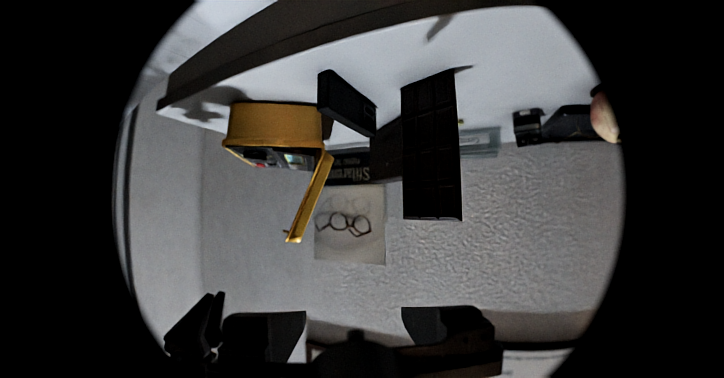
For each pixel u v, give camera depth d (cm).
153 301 72.9
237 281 86.0
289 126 32.5
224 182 90.6
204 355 24.2
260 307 81.4
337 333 69.9
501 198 55.7
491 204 56.5
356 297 68.1
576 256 48.7
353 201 60.2
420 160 26.5
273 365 11.6
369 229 58.0
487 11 15.8
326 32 20.6
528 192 53.5
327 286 71.8
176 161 86.2
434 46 20.7
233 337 12.3
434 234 61.1
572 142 50.1
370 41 20.1
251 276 83.4
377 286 66.0
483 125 42.9
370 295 66.6
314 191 32.7
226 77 25.4
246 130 31.1
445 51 21.4
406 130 28.1
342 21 20.0
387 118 39.7
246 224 85.1
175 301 81.9
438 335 13.5
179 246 86.3
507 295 54.0
